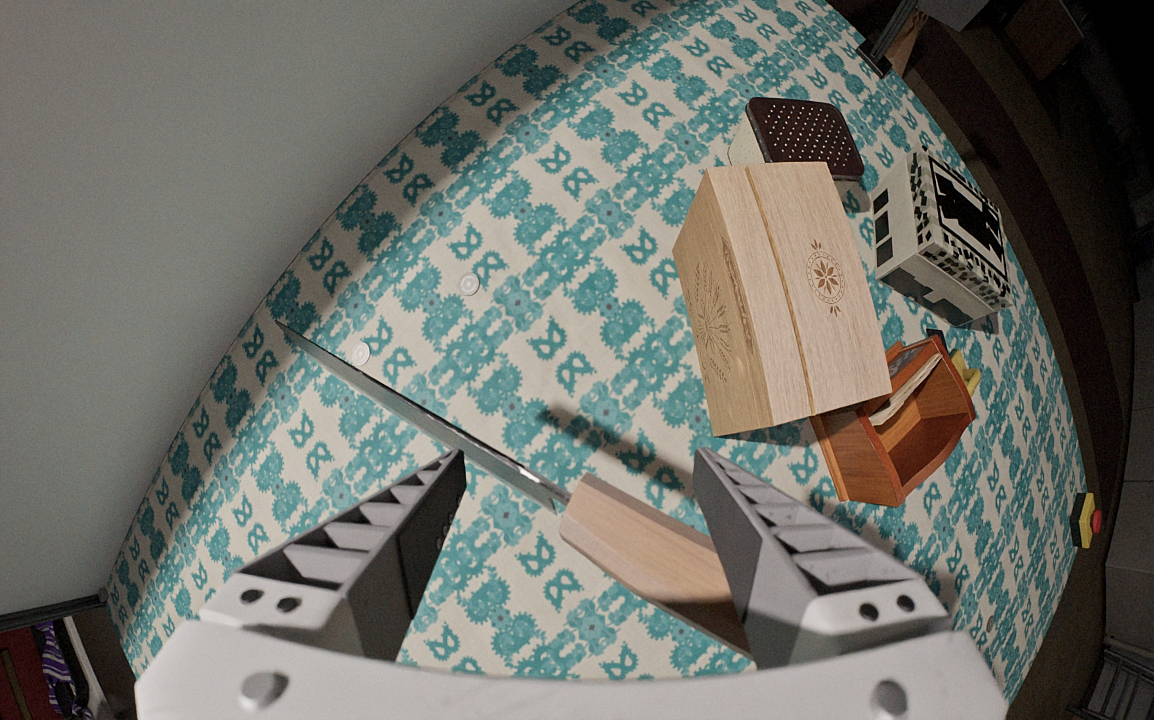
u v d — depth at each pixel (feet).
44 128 0.447
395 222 1.604
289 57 0.959
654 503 1.425
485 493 1.512
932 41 3.051
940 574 1.201
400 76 1.336
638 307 1.454
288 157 1.266
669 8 1.462
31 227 0.577
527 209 1.525
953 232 0.867
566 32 1.531
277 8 0.792
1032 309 1.075
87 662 2.442
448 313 1.555
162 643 1.758
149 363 1.347
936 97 3.126
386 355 1.586
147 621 1.782
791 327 0.906
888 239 1.187
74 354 0.976
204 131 0.925
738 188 0.933
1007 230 2.906
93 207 0.751
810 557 0.240
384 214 1.613
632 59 1.482
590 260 1.484
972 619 1.139
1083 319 2.357
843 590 0.239
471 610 1.505
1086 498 0.818
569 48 1.526
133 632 1.808
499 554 1.497
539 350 1.501
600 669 1.429
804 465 1.343
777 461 1.361
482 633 1.496
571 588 1.456
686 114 1.443
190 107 0.825
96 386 1.149
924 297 1.185
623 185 1.474
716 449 1.398
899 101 1.255
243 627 0.218
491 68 1.574
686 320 1.427
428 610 1.529
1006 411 1.135
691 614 0.387
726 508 0.354
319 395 1.625
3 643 1.989
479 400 1.526
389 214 1.610
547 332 1.499
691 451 1.411
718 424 1.321
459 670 1.504
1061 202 2.378
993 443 1.155
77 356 0.993
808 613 0.201
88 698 2.387
